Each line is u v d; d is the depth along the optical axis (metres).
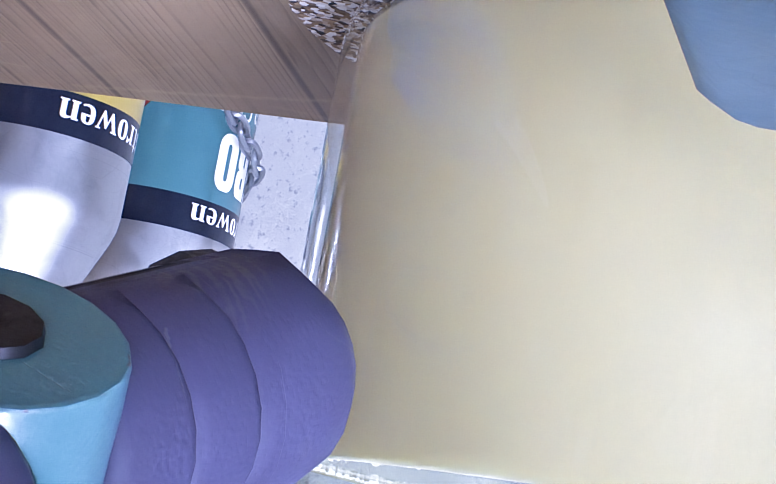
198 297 0.086
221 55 0.361
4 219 0.727
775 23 0.155
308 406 0.089
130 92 0.404
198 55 0.363
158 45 0.361
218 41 0.351
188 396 0.082
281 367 0.087
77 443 0.074
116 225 0.768
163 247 0.908
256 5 0.323
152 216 0.908
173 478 0.081
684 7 0.158
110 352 0.078
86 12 0.346
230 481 0.085
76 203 0.737
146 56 0.371
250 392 0.085
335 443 0.093
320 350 0.089
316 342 0.089
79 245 0.746
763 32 0.158
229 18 0.334
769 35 0.159
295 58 0.353
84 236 0.746
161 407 0.080
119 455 0.079
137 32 0.354
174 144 0.916
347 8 0.303
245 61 0.362
